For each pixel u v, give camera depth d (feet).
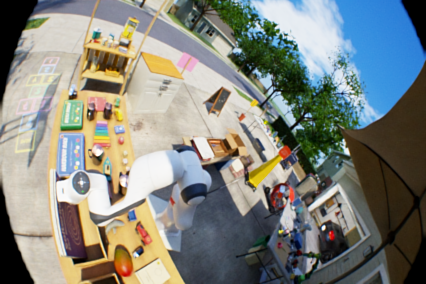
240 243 7.064
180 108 10.821
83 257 0.989
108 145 2.690
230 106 20.817
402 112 0.511
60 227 0.664
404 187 0.990
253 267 6.450
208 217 6.788
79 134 2.046
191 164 1.652
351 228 16.116
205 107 14.259
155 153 1.400
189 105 12.134
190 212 2.222
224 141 9.216
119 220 2.106
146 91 6.544
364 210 7.530
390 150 1.181
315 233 17.707
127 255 1.657
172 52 17.725
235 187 9.974
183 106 11.318
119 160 2.817
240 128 18.155
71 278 0.625
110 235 1.790
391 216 1.574
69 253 0.634
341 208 18.232
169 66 7.542
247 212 9.210
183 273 4.156
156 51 14.115
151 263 2.004
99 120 2.821
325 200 19.281
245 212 9.064
